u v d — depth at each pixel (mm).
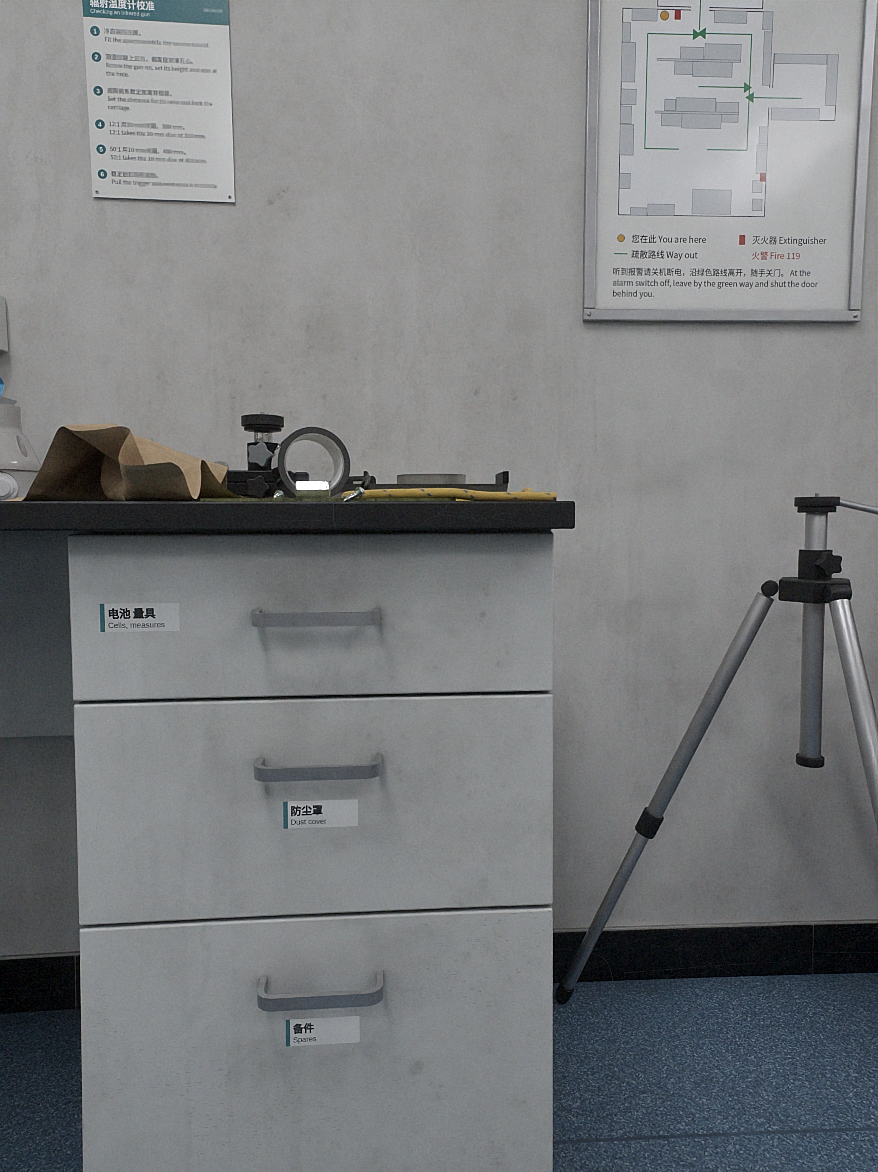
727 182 1313
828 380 1354
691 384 1338
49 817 1311
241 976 777
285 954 778
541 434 1325
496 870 788
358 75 1265
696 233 1315
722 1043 1232
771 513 1363
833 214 1329
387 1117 797
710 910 1405
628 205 1304
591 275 1301
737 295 1327
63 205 1247
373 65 1266
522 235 1300
